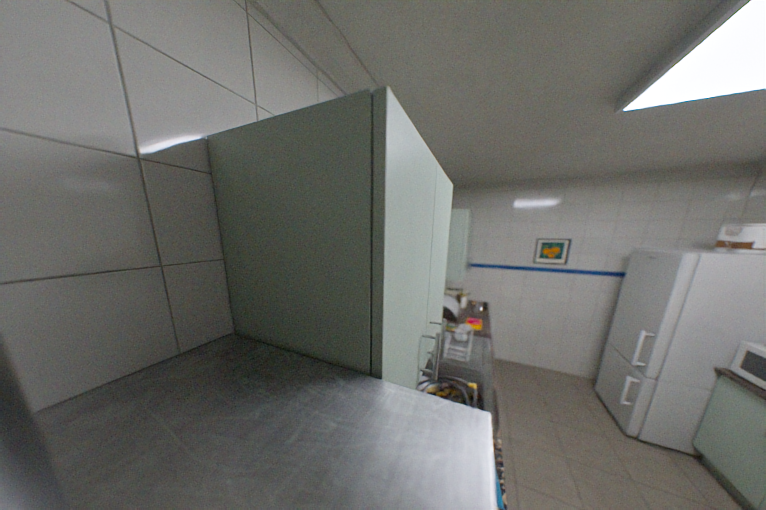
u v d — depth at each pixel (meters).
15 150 0.234
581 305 2.239
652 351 1.495
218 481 0.189
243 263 0.409
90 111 0.274
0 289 0.234
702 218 1.795
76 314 0.281
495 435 0.905
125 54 0.295
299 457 0.209
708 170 1.716
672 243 1.892
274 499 0.176
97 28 0.273
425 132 1.129
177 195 0.360
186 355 0.378
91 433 0.233
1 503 0.125
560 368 2.427
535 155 1.465
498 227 2.407
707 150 1.362
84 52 0.266
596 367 2.289
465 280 2.661
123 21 0.291
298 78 0.552
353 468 0.200
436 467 0.201
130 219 0.315
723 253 1.320
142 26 0.306
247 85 0.442
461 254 1.730
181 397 0.283
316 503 0.174
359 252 0.301
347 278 0.318
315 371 0.336
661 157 1.494
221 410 0.263
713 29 0.503
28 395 0.256
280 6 0.463
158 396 0.285
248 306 0.428
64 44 0.253
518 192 2.271
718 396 1.369
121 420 0.249
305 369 0.341
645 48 0.605
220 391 0.294
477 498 0.178
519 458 1.503
